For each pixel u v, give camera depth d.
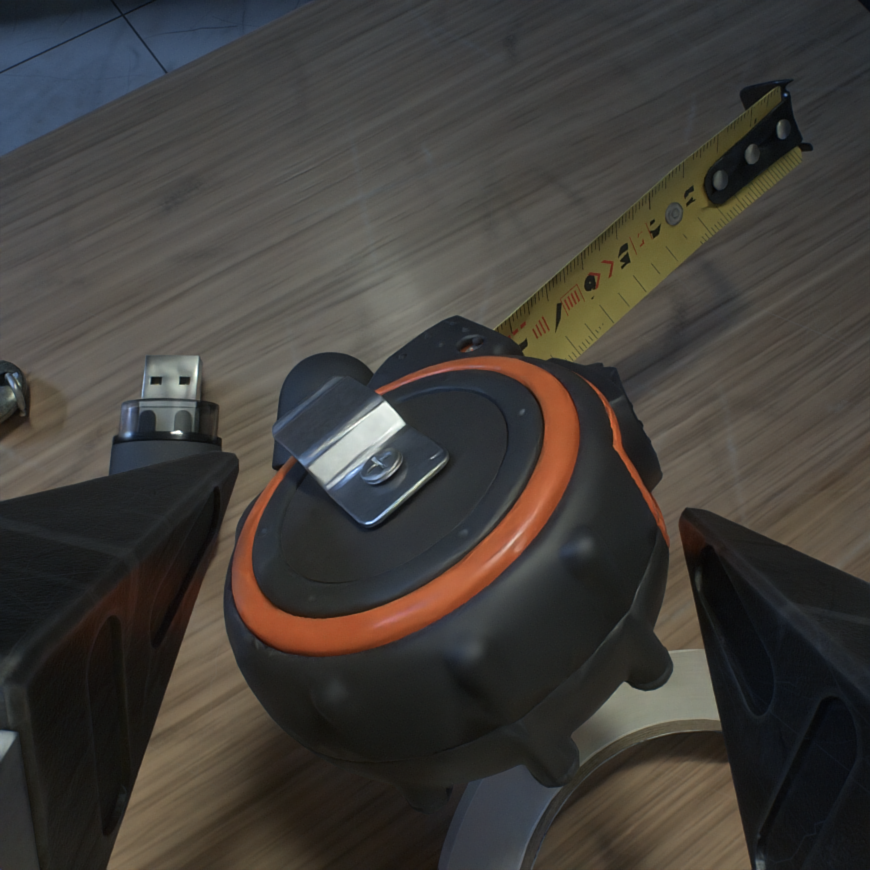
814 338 0.203
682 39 0.229
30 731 0.054
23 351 0.184
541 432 0.104
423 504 0.104
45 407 0.181
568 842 0.162
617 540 0.095
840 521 0.188
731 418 0.194
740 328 0.202
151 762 0.160
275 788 0.160
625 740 0.157
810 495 0.190
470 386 0.120
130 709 0.075
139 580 0.073
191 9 1.128
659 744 0.169
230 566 0.120
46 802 0.058
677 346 0.199
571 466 0.098
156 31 1.111
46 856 0.059
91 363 0.185
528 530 0.092
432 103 0.215
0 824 0.051
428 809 0.104
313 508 0.117
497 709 0.090
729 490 0.188
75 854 0.065
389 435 0.118
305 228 0.200
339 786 0.162
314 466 0.116
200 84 0.211
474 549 0.093
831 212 0.215
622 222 0.156
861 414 0.197
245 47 0.216
